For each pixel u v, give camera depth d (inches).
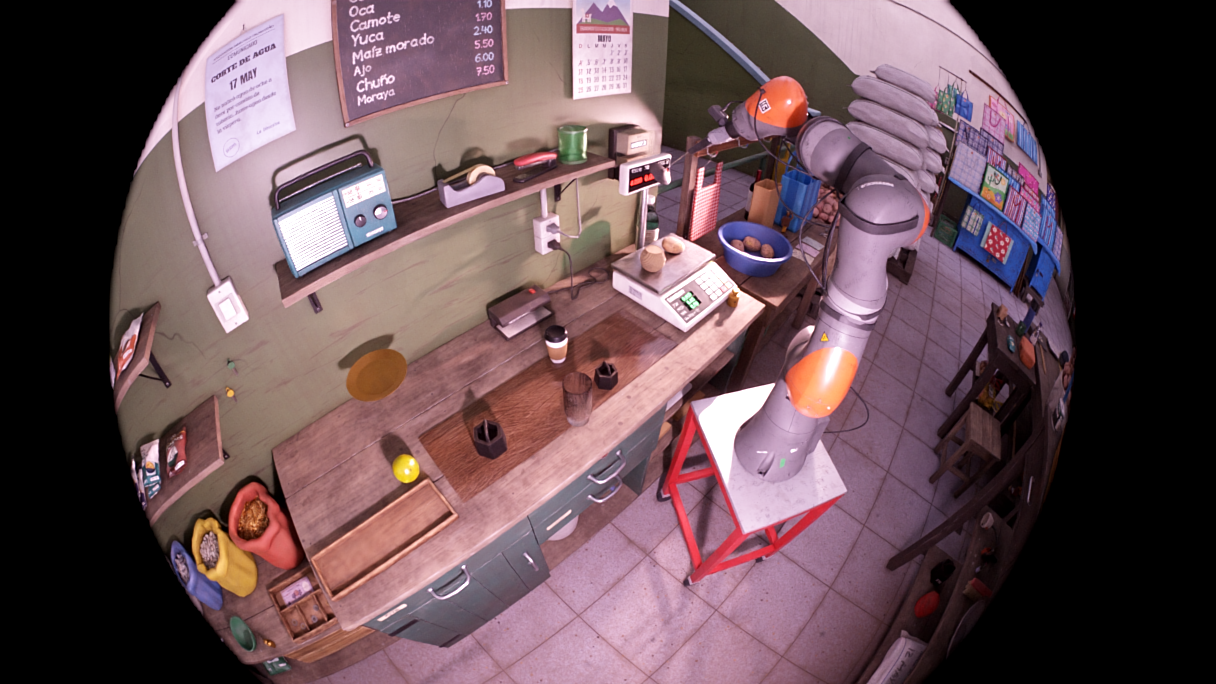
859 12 151.77
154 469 16.48
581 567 58.43
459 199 33.74
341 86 24.33
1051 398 33.84
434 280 43.44
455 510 32.87
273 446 35.34
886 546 54.72
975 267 140.40
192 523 26.02
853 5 151.29
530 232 50.20
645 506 66.99
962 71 114.82
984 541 28.02
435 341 47.87
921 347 96.04
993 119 97.85
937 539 40.33
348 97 25.57
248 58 15.96
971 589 22.40
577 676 43.85
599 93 44.60
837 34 175.97
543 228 49.19
